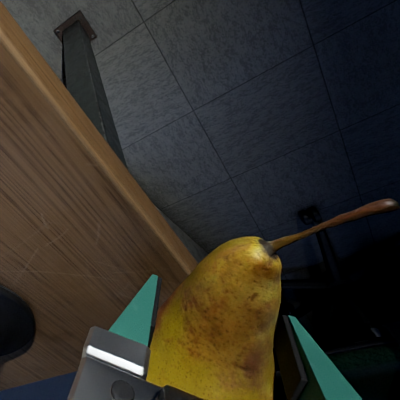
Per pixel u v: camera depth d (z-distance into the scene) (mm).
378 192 1113
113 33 872
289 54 874
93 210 195
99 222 201
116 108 997
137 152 1083
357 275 1193
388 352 889
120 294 242
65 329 276
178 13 834
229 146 1048
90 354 109
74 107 178
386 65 874
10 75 150
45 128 165
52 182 185
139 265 222
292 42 856
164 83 942
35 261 226
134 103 984
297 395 117
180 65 909
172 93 958
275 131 1007
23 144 171
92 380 95
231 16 830
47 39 892
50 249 218
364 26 824
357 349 932
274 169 1087
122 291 240
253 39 858
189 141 1047
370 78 897
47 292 247
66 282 238
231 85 933
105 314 259
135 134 1045
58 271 231
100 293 243
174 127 1021
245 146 1044
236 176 1113
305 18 822
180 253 223
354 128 984
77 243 213
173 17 840
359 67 882
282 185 1122
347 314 1522
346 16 813
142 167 1117
